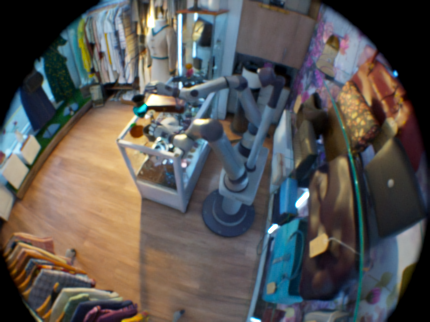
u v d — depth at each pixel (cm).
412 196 16.3
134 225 190.1
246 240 191.3
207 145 223.8
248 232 195.5
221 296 163.1
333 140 69.7
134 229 188.0
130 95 271.5
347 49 69.4
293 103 192.1
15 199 183.5
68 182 207.0
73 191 201.7
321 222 51.5
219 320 151.2
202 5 121.7
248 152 134.0
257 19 135.8
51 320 52.3
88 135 247.0
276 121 265.8
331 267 39.7
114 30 154.9
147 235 186.4
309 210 58.3
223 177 127.7
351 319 41.0
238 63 232.6
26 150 182.2
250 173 130.7
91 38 164.0
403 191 18.2
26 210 179.6
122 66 210.2
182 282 167.2
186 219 197.9
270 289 70.8
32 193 193.0
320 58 52.8
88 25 140.8
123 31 157.7
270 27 140.3
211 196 207.1
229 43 170.0
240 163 95.4
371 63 29.9
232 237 192.0
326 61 49.4
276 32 143.5
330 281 39.0
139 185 179.7
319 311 41.5
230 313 155.1
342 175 48.1
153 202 204.1
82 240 175.1
